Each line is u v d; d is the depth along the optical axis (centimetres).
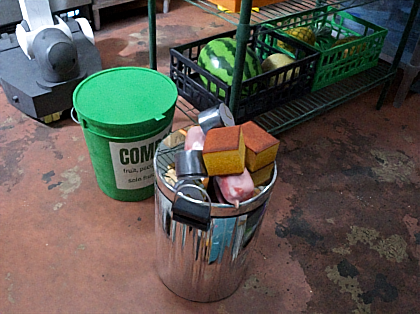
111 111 99.2
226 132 67.1
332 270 92.6
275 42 134.0
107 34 220.7
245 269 86.3
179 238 75.5
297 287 90.0
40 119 152.1
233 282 85.4
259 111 115.3
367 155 126.0
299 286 90.2
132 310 89.0
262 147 68.5
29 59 164.2
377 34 126.1
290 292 89.1
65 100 146.7
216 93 108.2
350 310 83.3
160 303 90.0
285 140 135.8
